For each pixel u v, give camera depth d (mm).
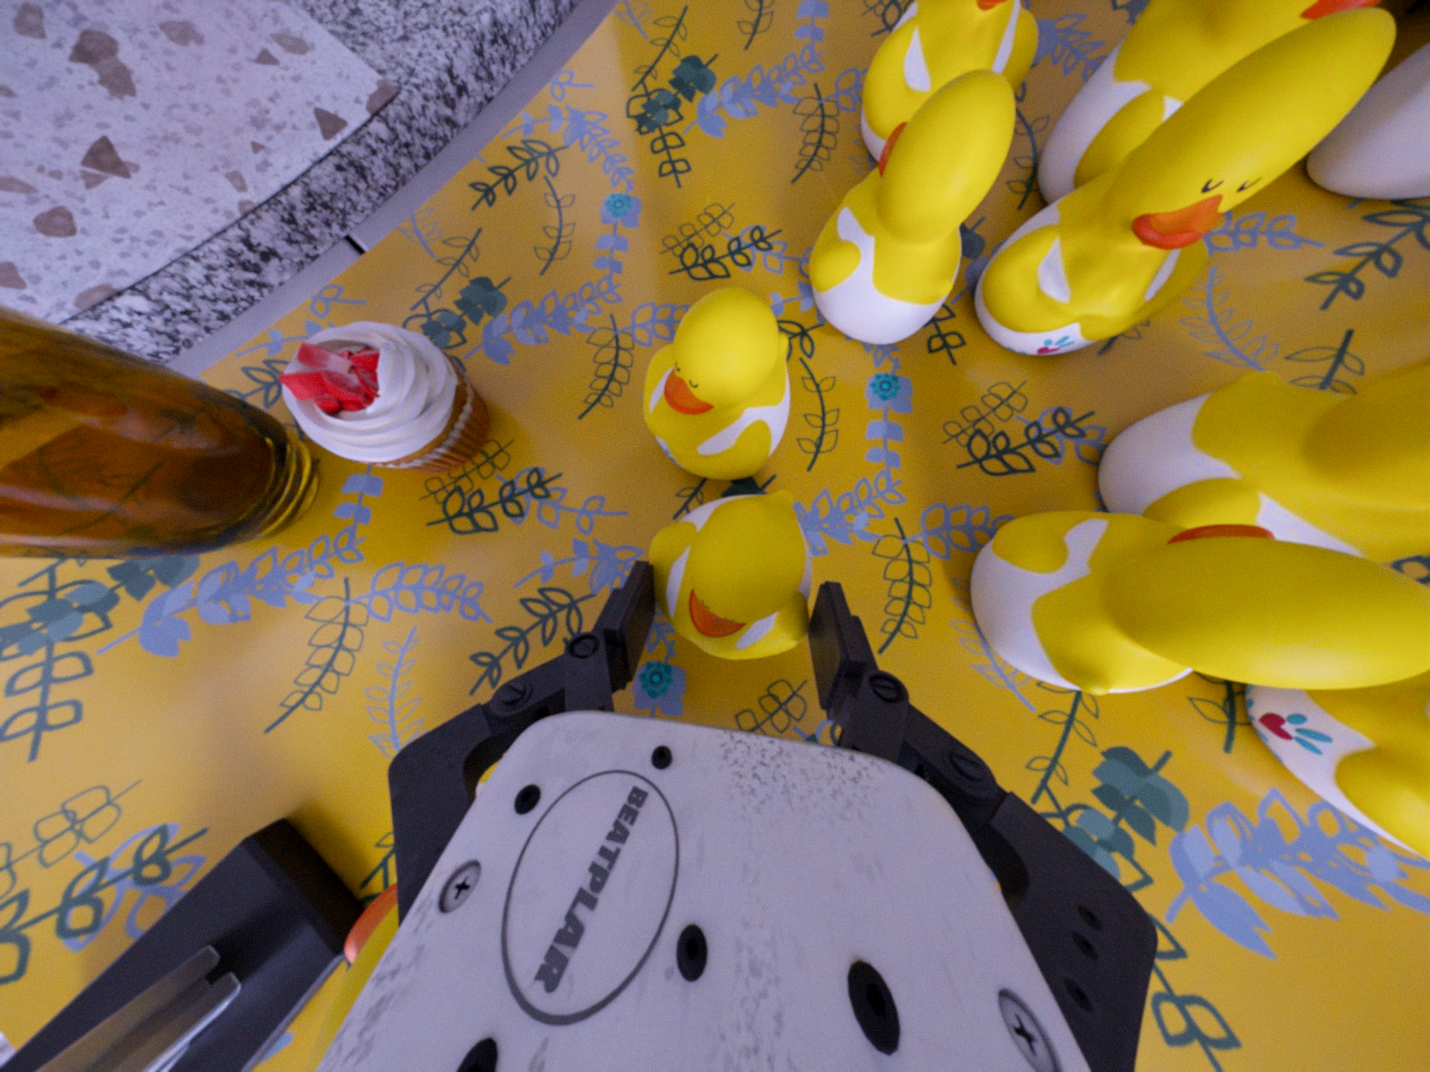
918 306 174
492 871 61
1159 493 159
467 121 322
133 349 270
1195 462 154
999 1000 55
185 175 276
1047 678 148
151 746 171
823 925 56
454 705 171
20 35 291
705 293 214
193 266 267
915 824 69
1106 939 72
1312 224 210
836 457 192
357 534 188
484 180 231
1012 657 154
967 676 170
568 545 185
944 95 137
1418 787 135
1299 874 157
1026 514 184
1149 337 202
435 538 187
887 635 174
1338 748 145
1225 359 198
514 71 330
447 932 56
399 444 156
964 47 184
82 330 257
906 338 205
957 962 56
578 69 246
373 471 195
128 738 172
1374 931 154
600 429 198
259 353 209
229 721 172
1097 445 191
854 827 67
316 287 325
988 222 219
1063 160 202
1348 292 203
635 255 220
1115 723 166
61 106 283
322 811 164
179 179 275
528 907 57
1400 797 137
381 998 53
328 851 161
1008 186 223
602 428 198
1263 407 150
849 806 70
